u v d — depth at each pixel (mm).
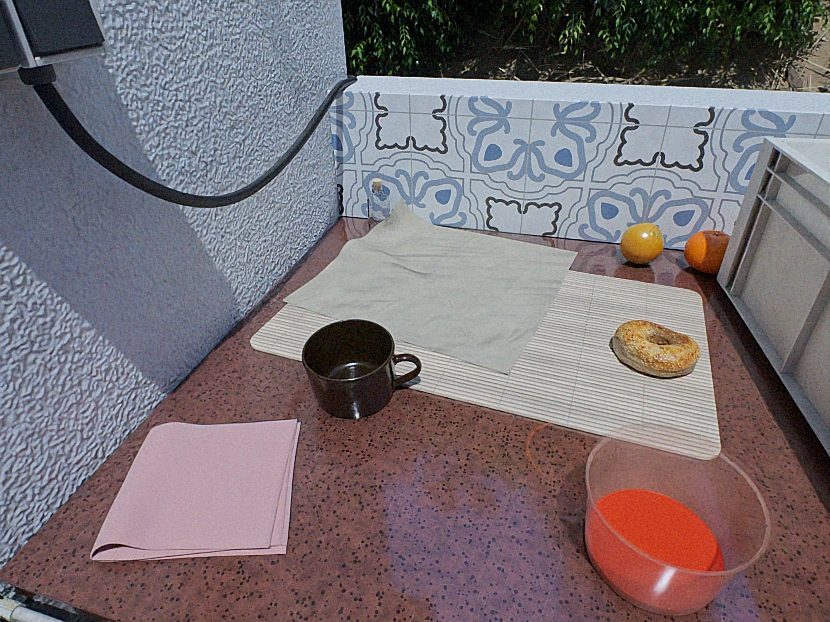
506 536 443
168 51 531
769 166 643
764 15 858
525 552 431
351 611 393
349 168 951
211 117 610
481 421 555
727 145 766
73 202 450
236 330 701
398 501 474
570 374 608
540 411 559
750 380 600
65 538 447
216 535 440
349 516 462
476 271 810
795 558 420
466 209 933
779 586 402
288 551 435
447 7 1144
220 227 655
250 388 604
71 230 452
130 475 484
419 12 1153
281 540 438
